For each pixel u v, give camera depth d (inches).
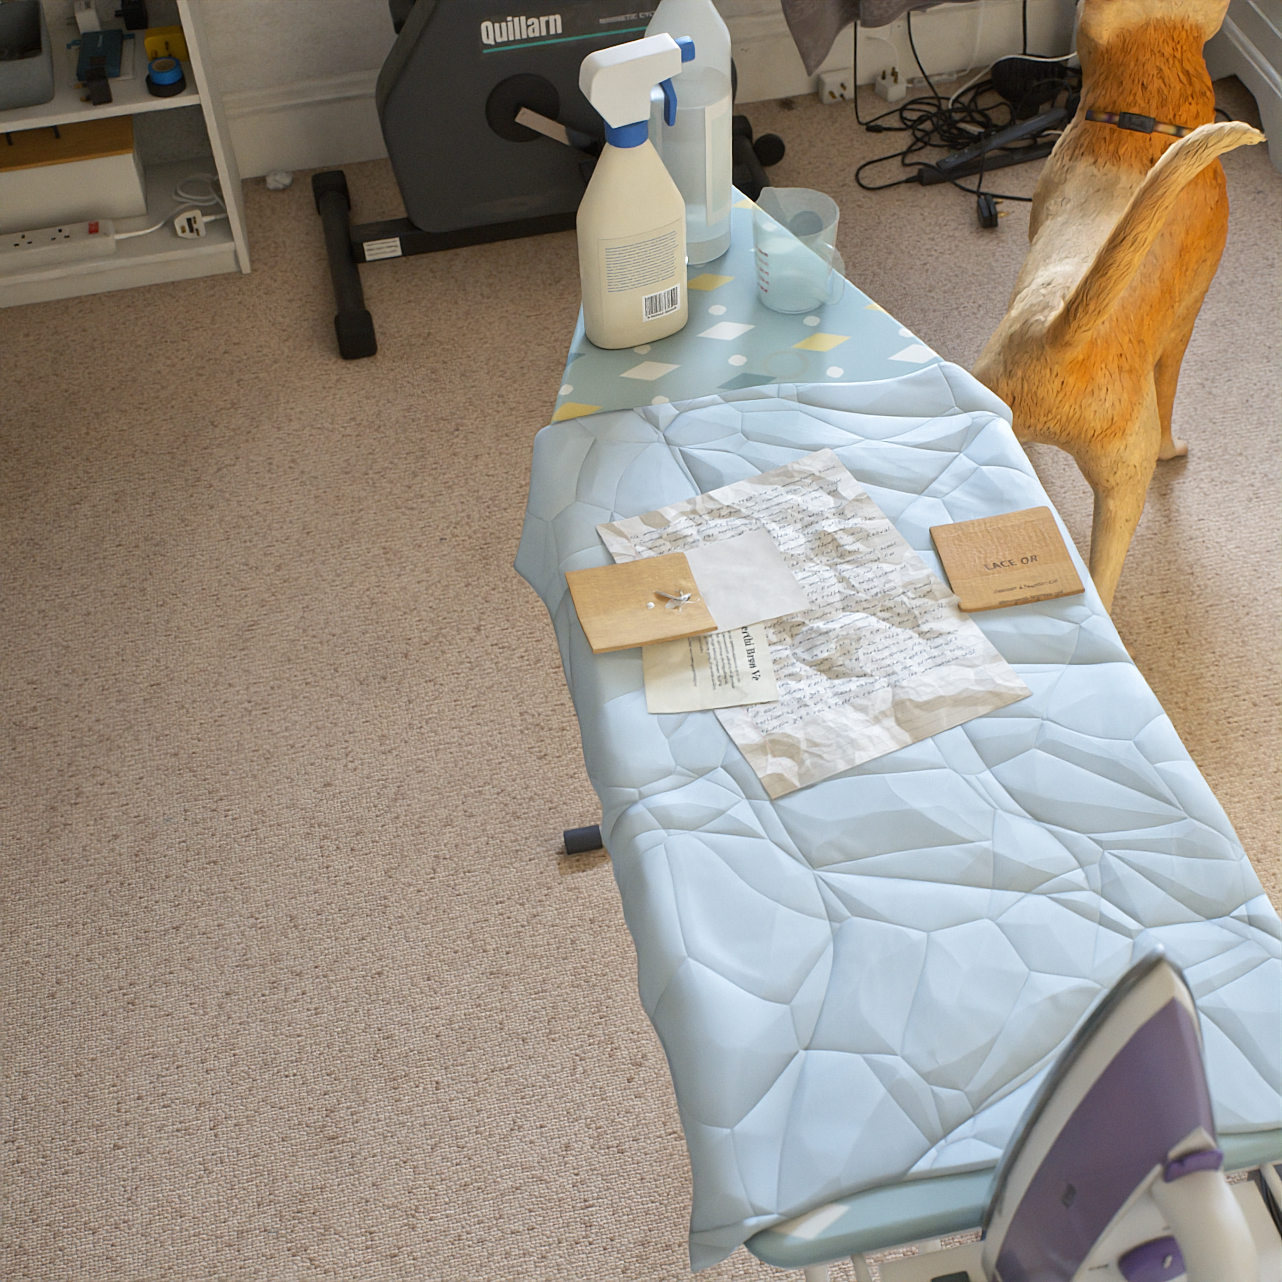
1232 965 44.98
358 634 101.76
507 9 110.81
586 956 86.88
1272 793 91.63
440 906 89.18
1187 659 97.89
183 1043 84.62
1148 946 45.48
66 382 118.02
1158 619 99.93
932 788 49.05
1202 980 44.76
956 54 137.75
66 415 115.76
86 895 90.53
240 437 113.59
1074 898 46.54
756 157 128.75
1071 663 51.89
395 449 112.19
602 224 58.75
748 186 124.83
